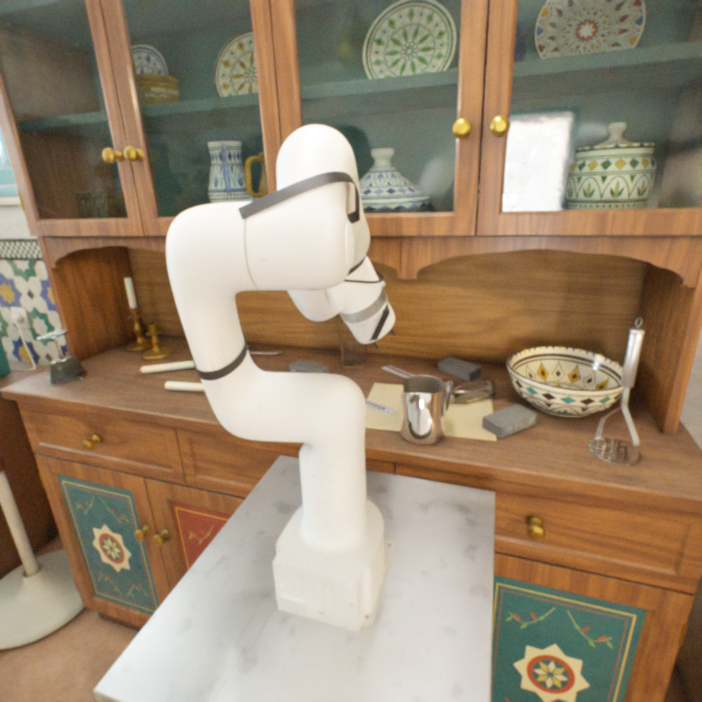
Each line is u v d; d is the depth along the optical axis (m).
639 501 0.702
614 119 0.931
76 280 1.285
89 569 1.357
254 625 0.522
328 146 0.393
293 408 0.477
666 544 0.739
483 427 0.877
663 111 0.901
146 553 1.232
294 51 0.808
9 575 1.635
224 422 0.490
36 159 1.151
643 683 0.838
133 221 1.044
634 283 1.015
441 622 0.516
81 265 1.297
